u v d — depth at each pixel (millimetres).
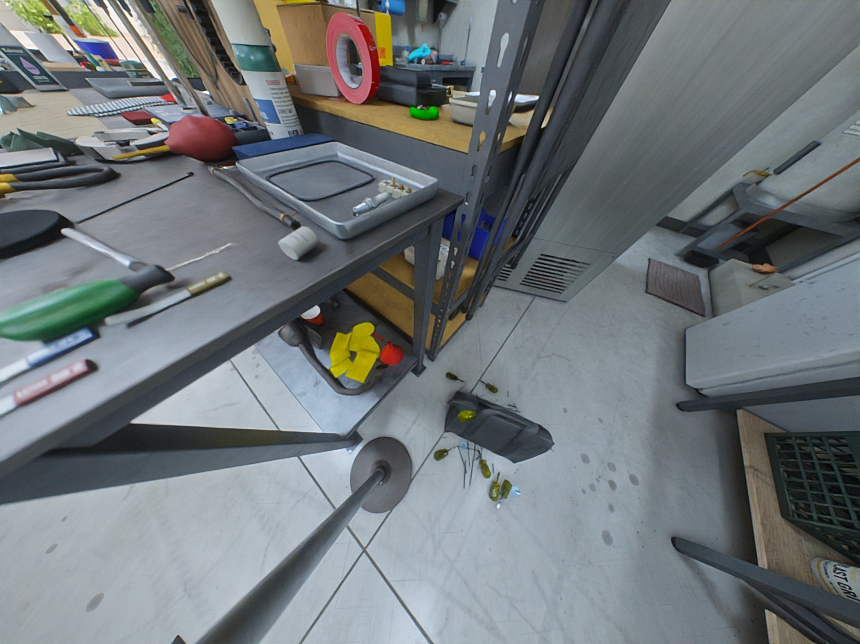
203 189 268
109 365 123
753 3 455
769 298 905
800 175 1250
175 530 639
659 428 895
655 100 597
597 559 646
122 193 251
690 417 930
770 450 687
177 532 636
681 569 641
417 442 820
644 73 566
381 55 1535
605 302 1359
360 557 626
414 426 854
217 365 174
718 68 529
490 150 275
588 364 1072
